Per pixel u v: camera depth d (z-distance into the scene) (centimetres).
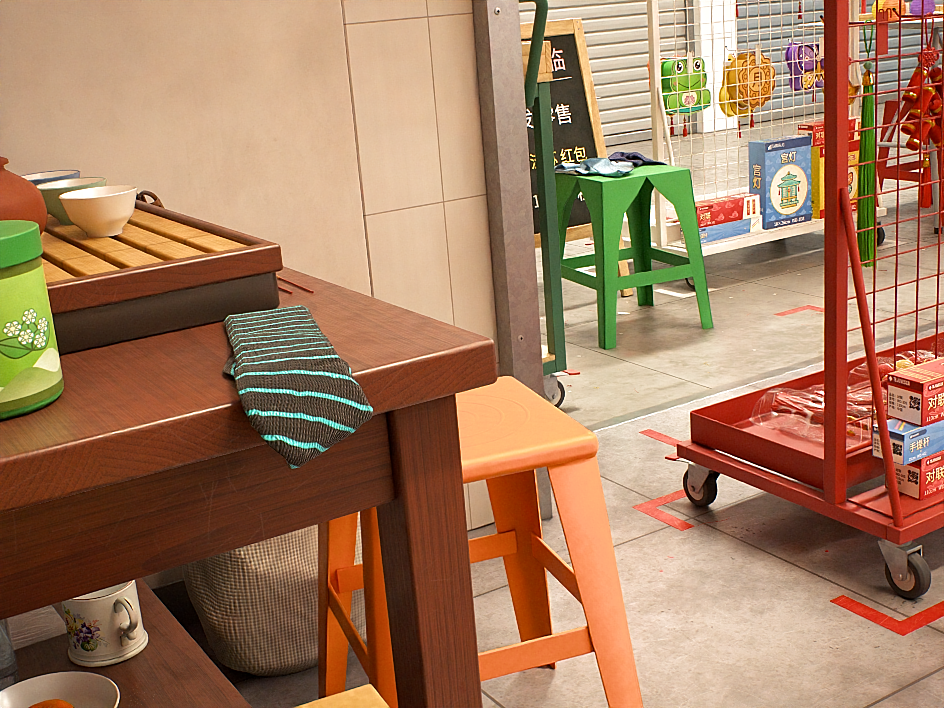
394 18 193.1
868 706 158.7
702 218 380.8
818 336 321.7
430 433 76.9
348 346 76.5
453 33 199.2
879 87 855.1
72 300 79.1
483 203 208.7
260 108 184.5
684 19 752.2
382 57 193.4
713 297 369.7
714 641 177.7
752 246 435.0
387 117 196.0
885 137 444.3
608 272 322.5
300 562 170.7
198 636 191.3
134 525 68.9
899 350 247.0
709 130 769.0
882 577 192.0
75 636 140.2
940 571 192.3
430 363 73.5
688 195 328.7
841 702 160.1
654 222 413.1
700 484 220.4
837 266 178.7
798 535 208.9
